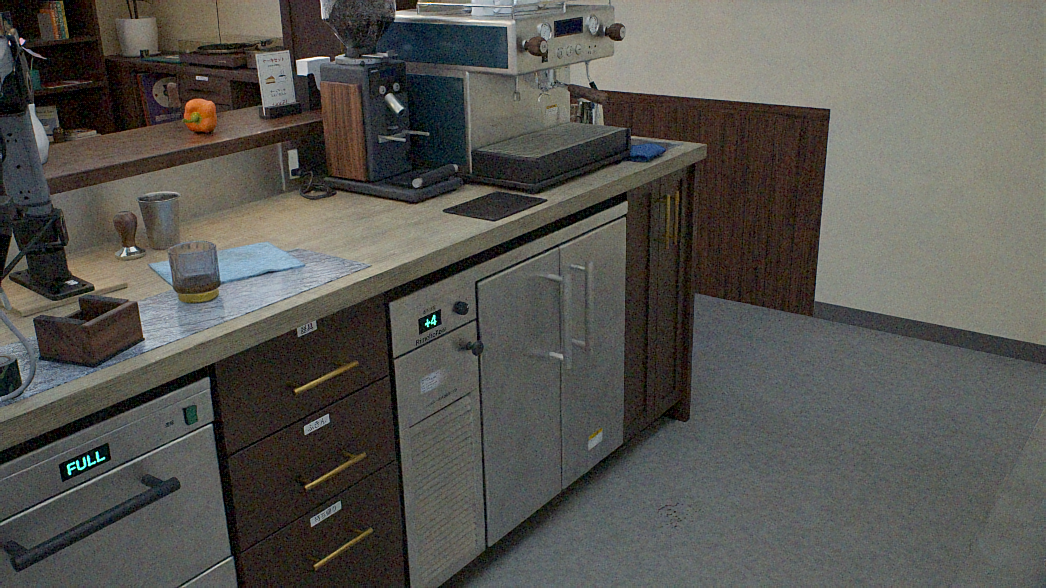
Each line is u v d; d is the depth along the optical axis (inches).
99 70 214.49
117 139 90.56
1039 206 132.86
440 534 88.17
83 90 220.32
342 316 73.00
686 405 123.85
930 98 137.01
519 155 93.30
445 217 86.97
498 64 90.92
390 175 95.94
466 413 87.86
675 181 111.58
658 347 115.82
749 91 152.08
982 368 137.49
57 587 58.62
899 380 134.55
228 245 80.67
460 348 84.96
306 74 101.63
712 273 164.84
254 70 195.29
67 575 59.01
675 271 116.44
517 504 96.68
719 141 157.27
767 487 109.95
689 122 159.40
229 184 91.01
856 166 145.74
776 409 127.42
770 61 148.79
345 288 70.81
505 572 96.59
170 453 63.37
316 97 102.60
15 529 55.81
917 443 118.35
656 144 107.62
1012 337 139.75
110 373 57.58
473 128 95.62
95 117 220.61
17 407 53.69
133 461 61.30
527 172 92.63
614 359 107.08
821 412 126.35
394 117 94.87
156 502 63.20
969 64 132.89
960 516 103.76
